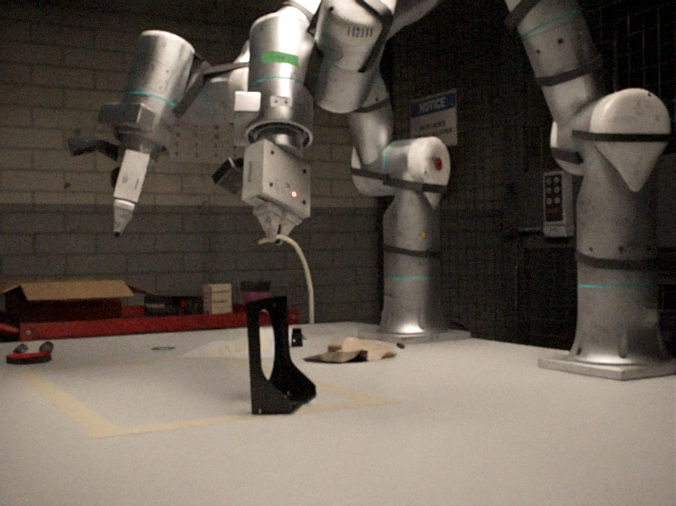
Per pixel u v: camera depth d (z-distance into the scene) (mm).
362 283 3582
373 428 952
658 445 850
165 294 2966
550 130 4098
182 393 1206
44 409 1097
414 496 689
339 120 3531
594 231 1337
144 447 875
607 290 1324
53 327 2314
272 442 890
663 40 4244
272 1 3385
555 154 1468
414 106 3324
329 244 3506
